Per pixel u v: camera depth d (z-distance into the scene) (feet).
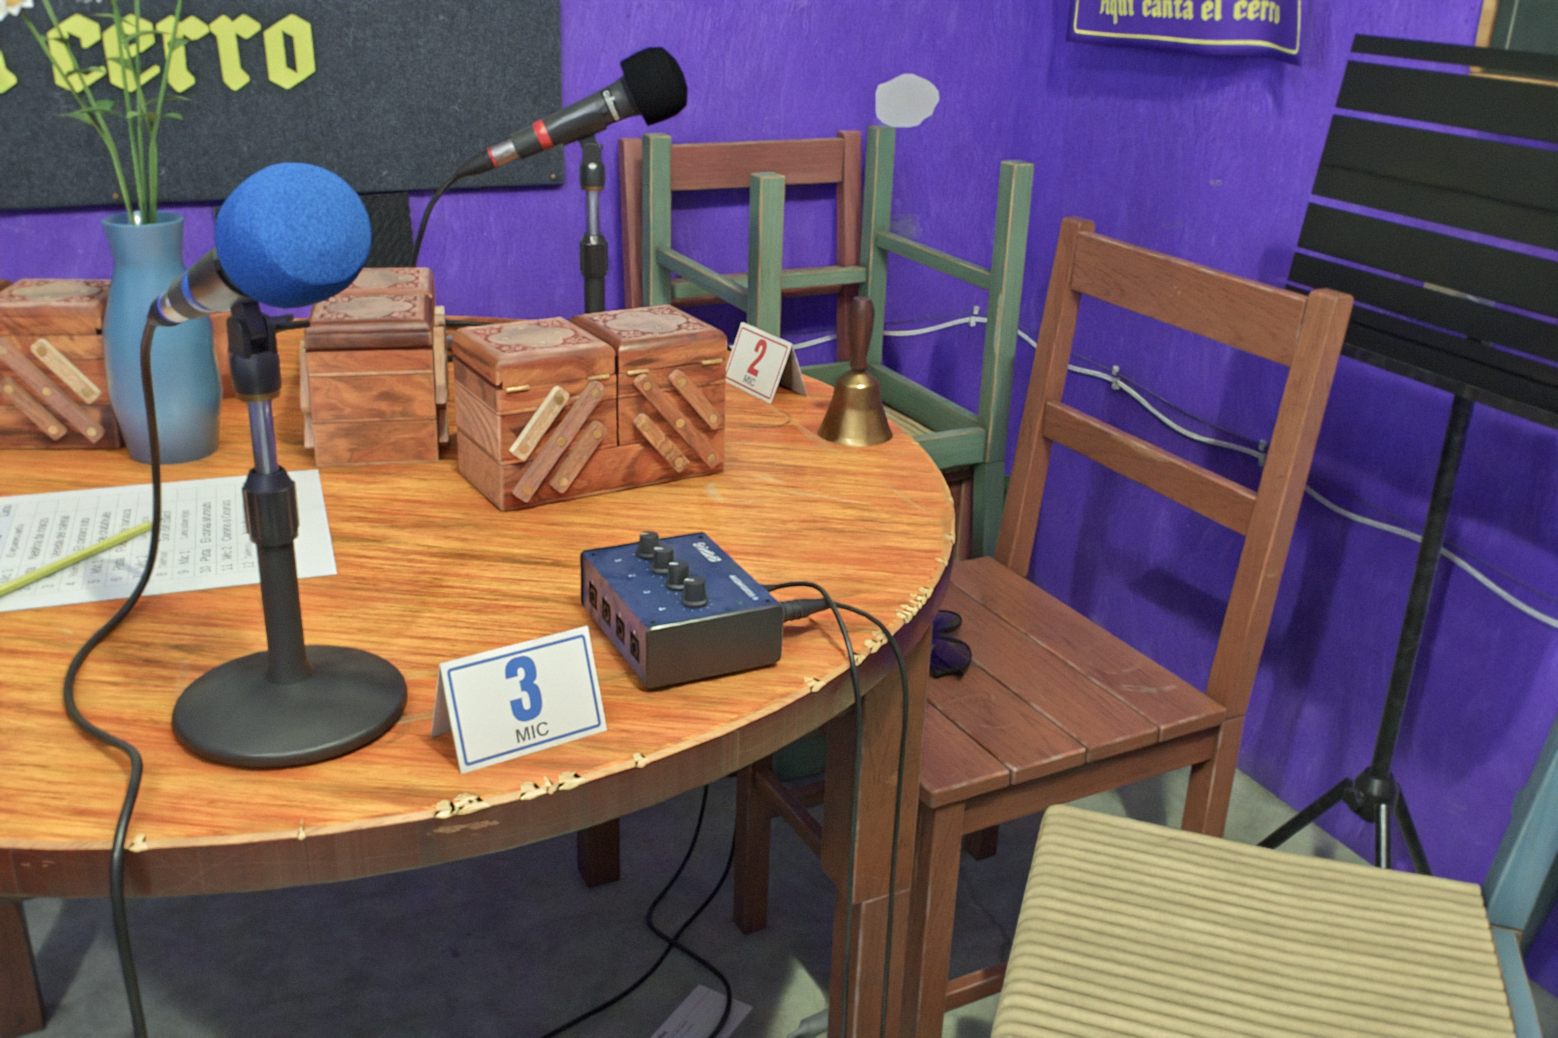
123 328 3.799
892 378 7.542
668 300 7.073
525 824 2.566
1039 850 4.111
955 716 4.766
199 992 5.534
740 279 7.243
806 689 2.929
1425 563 5.103
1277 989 3.599
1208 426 7.114
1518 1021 3.597
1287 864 4.086
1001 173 6.394
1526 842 3.828
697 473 3.998
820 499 3.883
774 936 5.951
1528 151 4.501
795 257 7.911
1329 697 6.640
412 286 4.234
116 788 2.514
